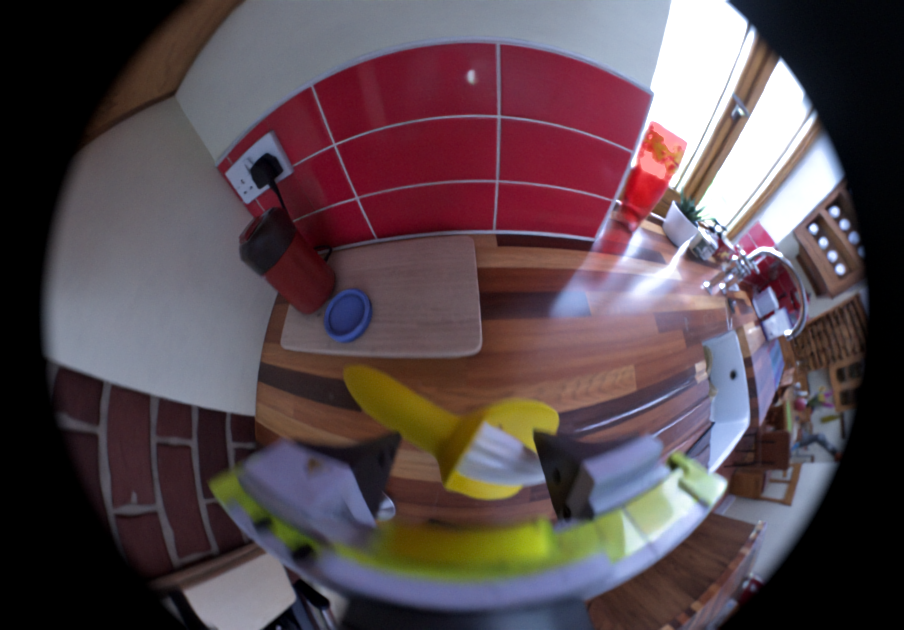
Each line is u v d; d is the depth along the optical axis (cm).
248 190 16.1
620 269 28.7
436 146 19.2
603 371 22.0
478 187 25.3
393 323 25.7
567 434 19.2
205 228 11.4
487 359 24.6
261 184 14.5
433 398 23.0
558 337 24.8
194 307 11.3
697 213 18.2
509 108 13.5
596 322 25.1
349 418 22.1
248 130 7.8
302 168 17.9
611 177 18.8
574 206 25.9
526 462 8.5
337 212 27.5
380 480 6.8
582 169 19.3
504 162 21.0
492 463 8.5
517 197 26.3
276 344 27.6
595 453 5.1
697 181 17.9
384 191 25.4
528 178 22.9
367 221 30.5
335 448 6.4
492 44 5.9
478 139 18.2
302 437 20.4
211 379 13.3
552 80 8.7
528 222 30.7
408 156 20.3
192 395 8.6
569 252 30.7
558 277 28.7
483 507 16.0
